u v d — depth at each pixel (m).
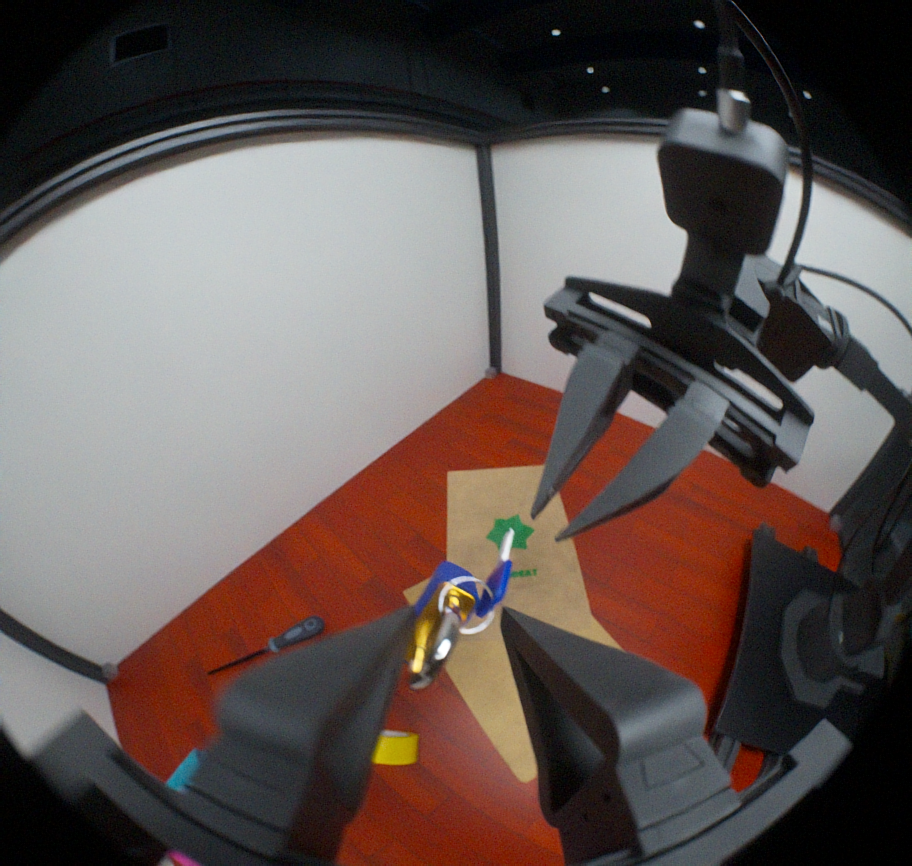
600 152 0.380
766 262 0.093
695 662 0.250
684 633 0.292
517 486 0.584
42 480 0.174
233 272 0.326
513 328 0.820
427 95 5.139
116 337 0.231
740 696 0.156
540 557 0.457
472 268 0.696
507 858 0.106
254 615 0.414
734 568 0.334
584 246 0.543
